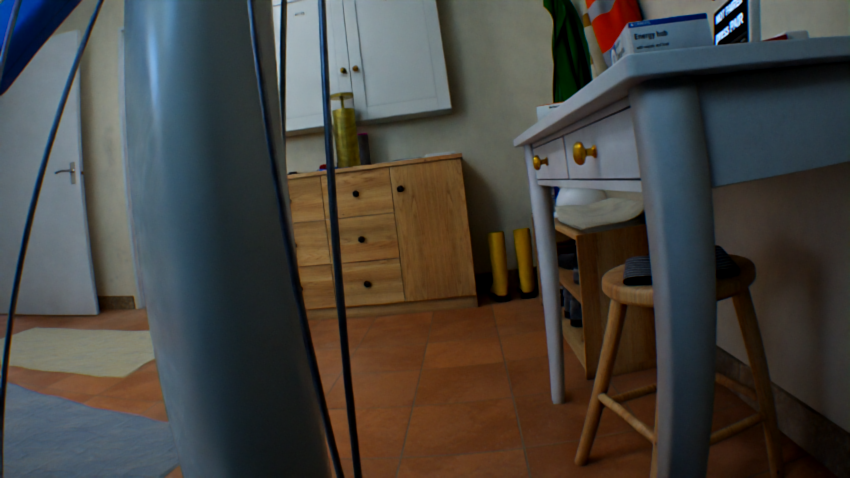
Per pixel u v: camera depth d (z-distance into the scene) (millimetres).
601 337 1340
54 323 2686
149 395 1539
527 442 1049
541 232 1251
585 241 1364
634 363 1319
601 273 1352
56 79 3024
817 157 399
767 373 671
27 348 2086
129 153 379
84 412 1350
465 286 2418
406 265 2465
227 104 333
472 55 2893
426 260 2452
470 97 2881
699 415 392
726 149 416
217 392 305
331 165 347
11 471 897
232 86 337
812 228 732
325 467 345
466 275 2420
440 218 2454
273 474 309
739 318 712
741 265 722
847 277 622
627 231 1348
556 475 883
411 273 2459
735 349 1040
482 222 2833
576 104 598
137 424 1287
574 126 779
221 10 337
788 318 810
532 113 2826
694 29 419
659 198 416
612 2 1434
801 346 753
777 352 843
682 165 407
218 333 308
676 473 391
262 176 345
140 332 2456
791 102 407
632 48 437
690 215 404
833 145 396
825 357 667
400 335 2109
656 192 422
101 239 3190
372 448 1125
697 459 389
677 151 409
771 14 789
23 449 1032
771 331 875
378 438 1177
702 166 404
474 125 2870
